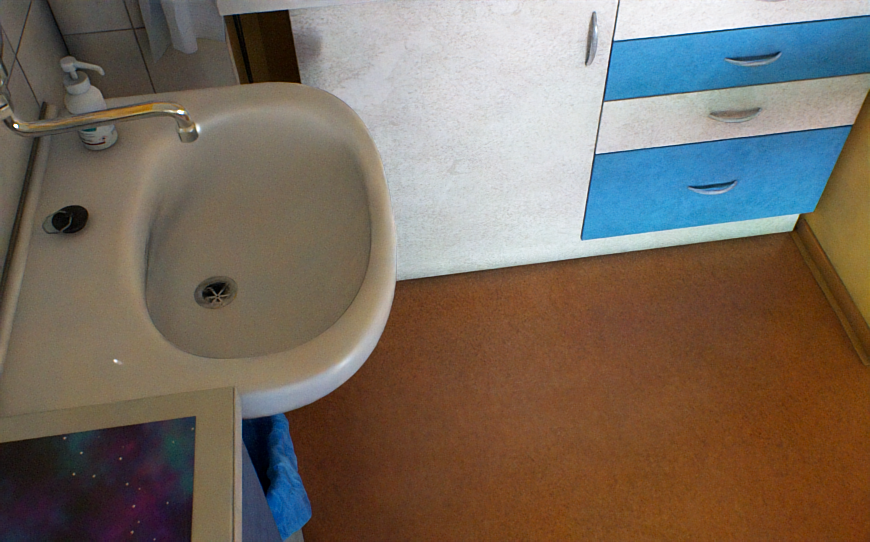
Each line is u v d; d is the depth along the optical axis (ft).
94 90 3.982
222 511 2.727
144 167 4.082
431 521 5.684
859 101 6.097
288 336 3.981
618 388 6.341
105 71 4.988
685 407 6.232
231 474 2.813
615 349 6.568
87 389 3.268
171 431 2.911
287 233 4.416
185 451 2.861
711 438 6.067
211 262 4.360
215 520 2.708
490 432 6.112
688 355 6.527
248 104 4.380
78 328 3.457
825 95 6.000
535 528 5.647
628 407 6.236
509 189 6.215
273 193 4.533
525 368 6.462
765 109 6.011
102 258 3.700
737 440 6.055
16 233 3.763
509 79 5.458
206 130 4.356
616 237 7.038
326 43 5.044
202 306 4.176
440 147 5.803
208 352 3.981
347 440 6.079
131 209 3.900
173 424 2.928
